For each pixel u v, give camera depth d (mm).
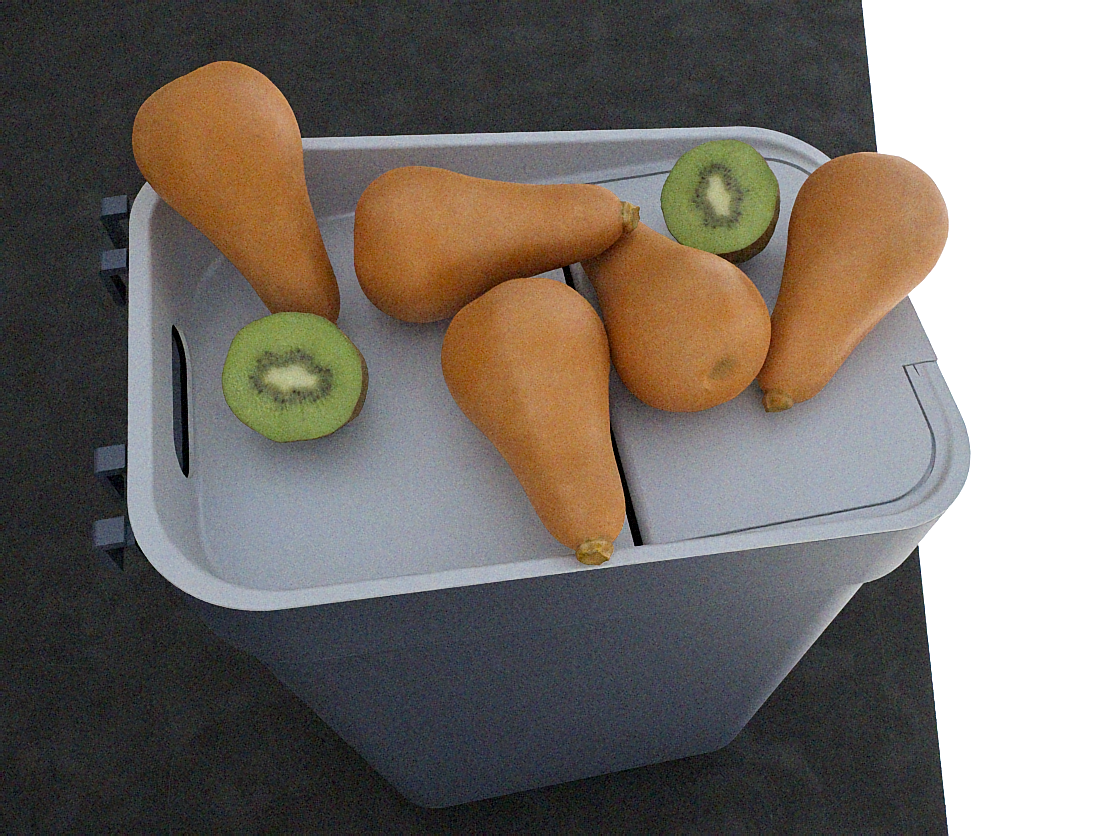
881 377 467
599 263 461
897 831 834
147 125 410
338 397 424
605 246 450
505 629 433
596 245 446
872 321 447
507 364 399
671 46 1305
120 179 1176
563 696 580
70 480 981
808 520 433
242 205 422
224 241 433
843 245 439
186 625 911
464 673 504
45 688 881
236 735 864
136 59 1276
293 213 436
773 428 455
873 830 834
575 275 500
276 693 882
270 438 428
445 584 379
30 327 1070
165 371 427
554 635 481
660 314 411
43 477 982
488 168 515
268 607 364
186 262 480
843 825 836
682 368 413
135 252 437
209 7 1328
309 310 450
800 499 438
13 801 834
